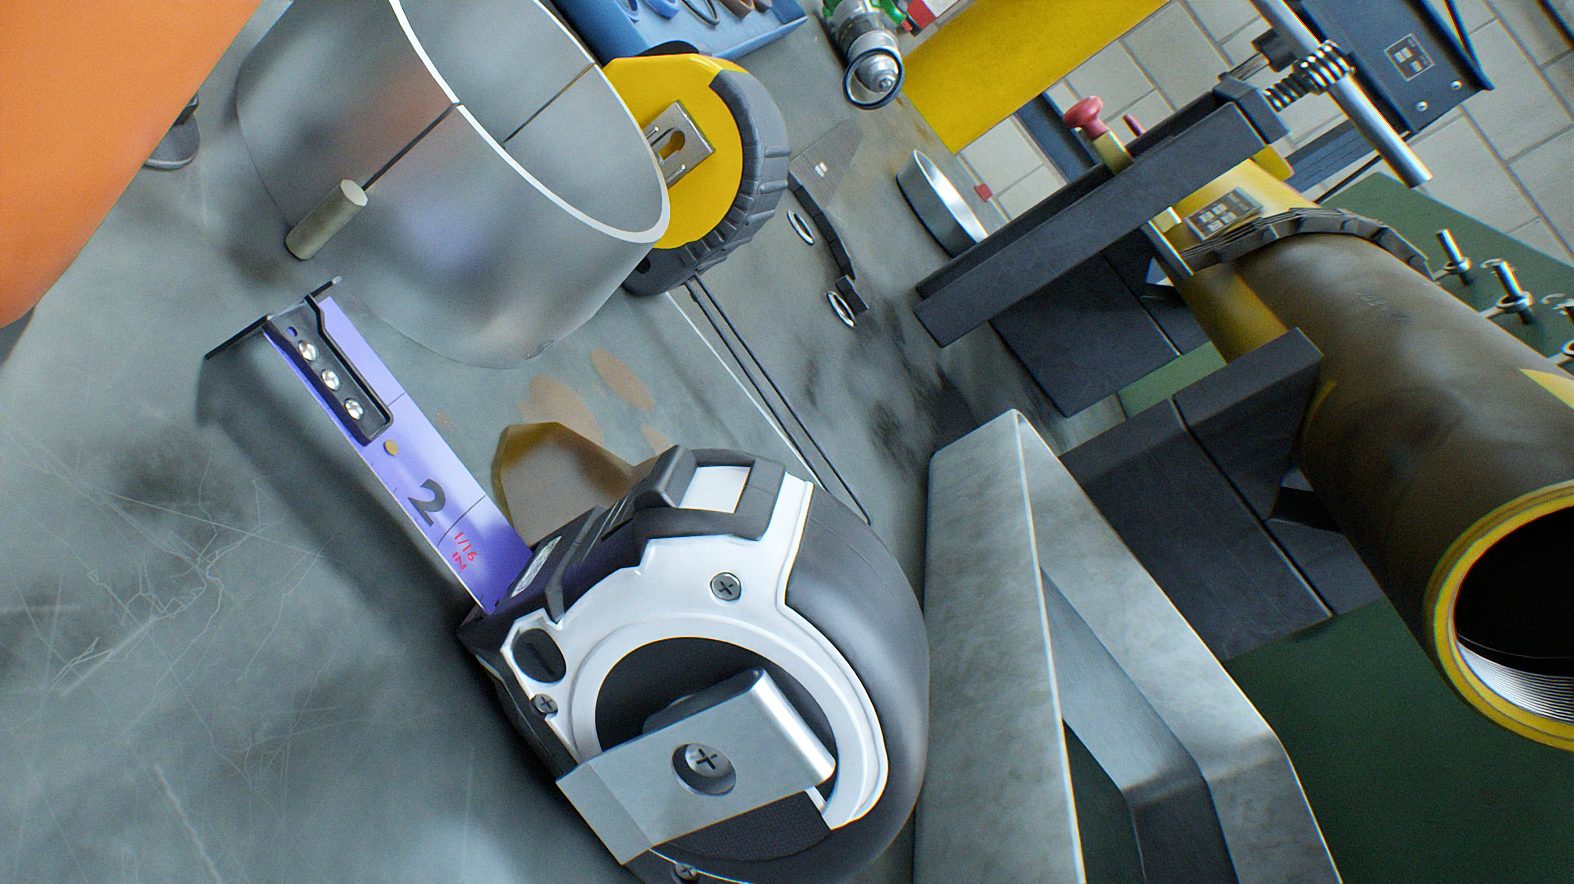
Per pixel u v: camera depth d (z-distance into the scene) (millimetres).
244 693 157
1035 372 821
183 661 153
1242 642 489
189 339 190
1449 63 2658
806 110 767
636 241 244
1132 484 483
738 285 430
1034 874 235
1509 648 370
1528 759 523
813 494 182
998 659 312
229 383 191
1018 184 3734
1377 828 547
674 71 321
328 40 226
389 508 203
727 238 324
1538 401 357
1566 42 3114
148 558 158
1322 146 2816
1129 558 472
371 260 228
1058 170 2995
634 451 286
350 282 231
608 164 294
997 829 254
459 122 215
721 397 351
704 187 324
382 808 163
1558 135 3190
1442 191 3329
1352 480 398
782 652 162
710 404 341
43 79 126
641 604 168
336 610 179
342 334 204
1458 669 336
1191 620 494
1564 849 479
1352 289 490
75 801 131
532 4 290
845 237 624
